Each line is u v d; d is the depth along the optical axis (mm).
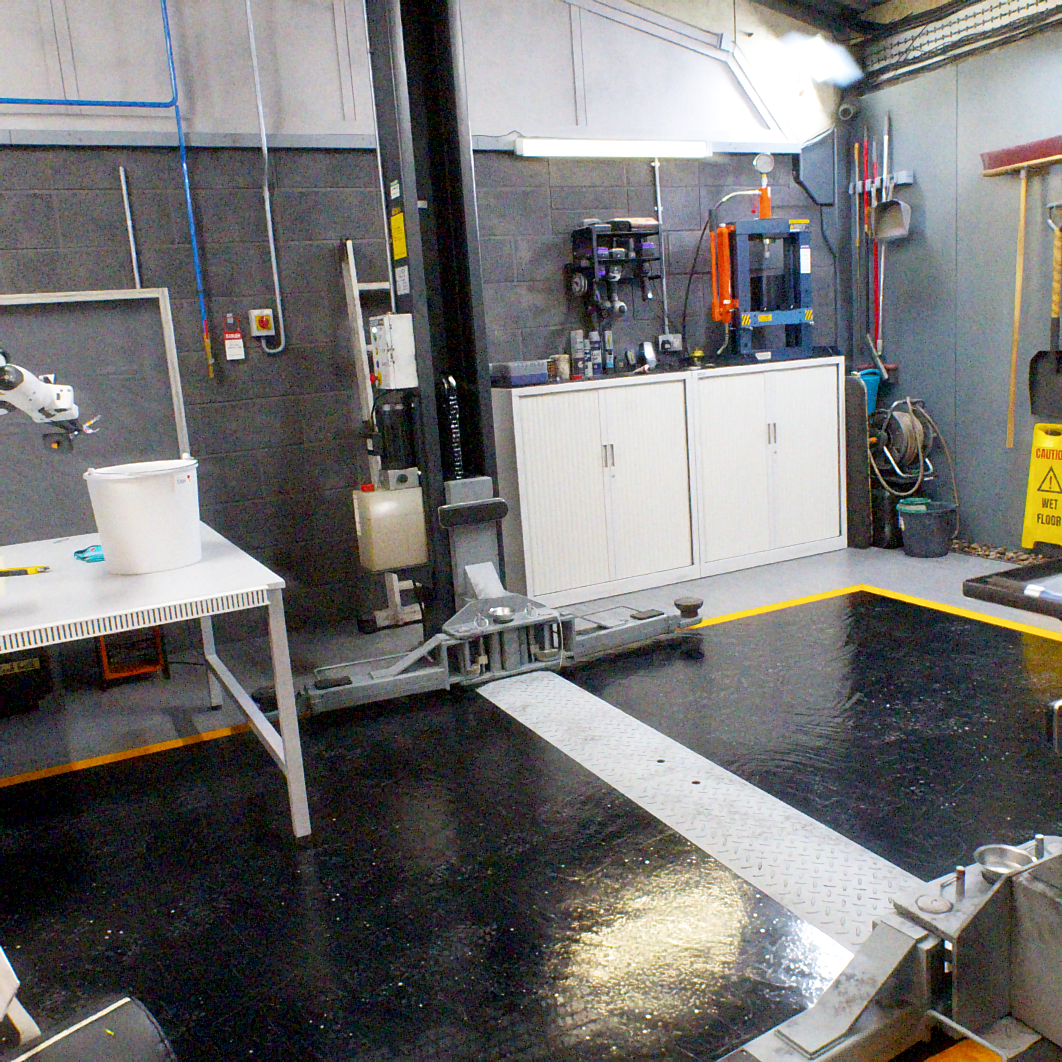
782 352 5499
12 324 3397
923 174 5473
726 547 5333
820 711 3383
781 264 5828
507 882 2468
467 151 3880
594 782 2979
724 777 2907
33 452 3477
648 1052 1853
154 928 2384
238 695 3314
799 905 2266
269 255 4570
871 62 5733
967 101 5162
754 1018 1922
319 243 4660
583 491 4905
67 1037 1634
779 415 5368
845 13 5674
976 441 5422
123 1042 1653
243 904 2459
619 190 5303
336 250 4703
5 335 3393
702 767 2980
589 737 3259
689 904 2316
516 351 5171
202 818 2938
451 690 3859
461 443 4275
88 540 3453
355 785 3082
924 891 1894
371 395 4661
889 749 3051
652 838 2627
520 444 4703
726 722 3351
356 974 2150
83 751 3524
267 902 2460
